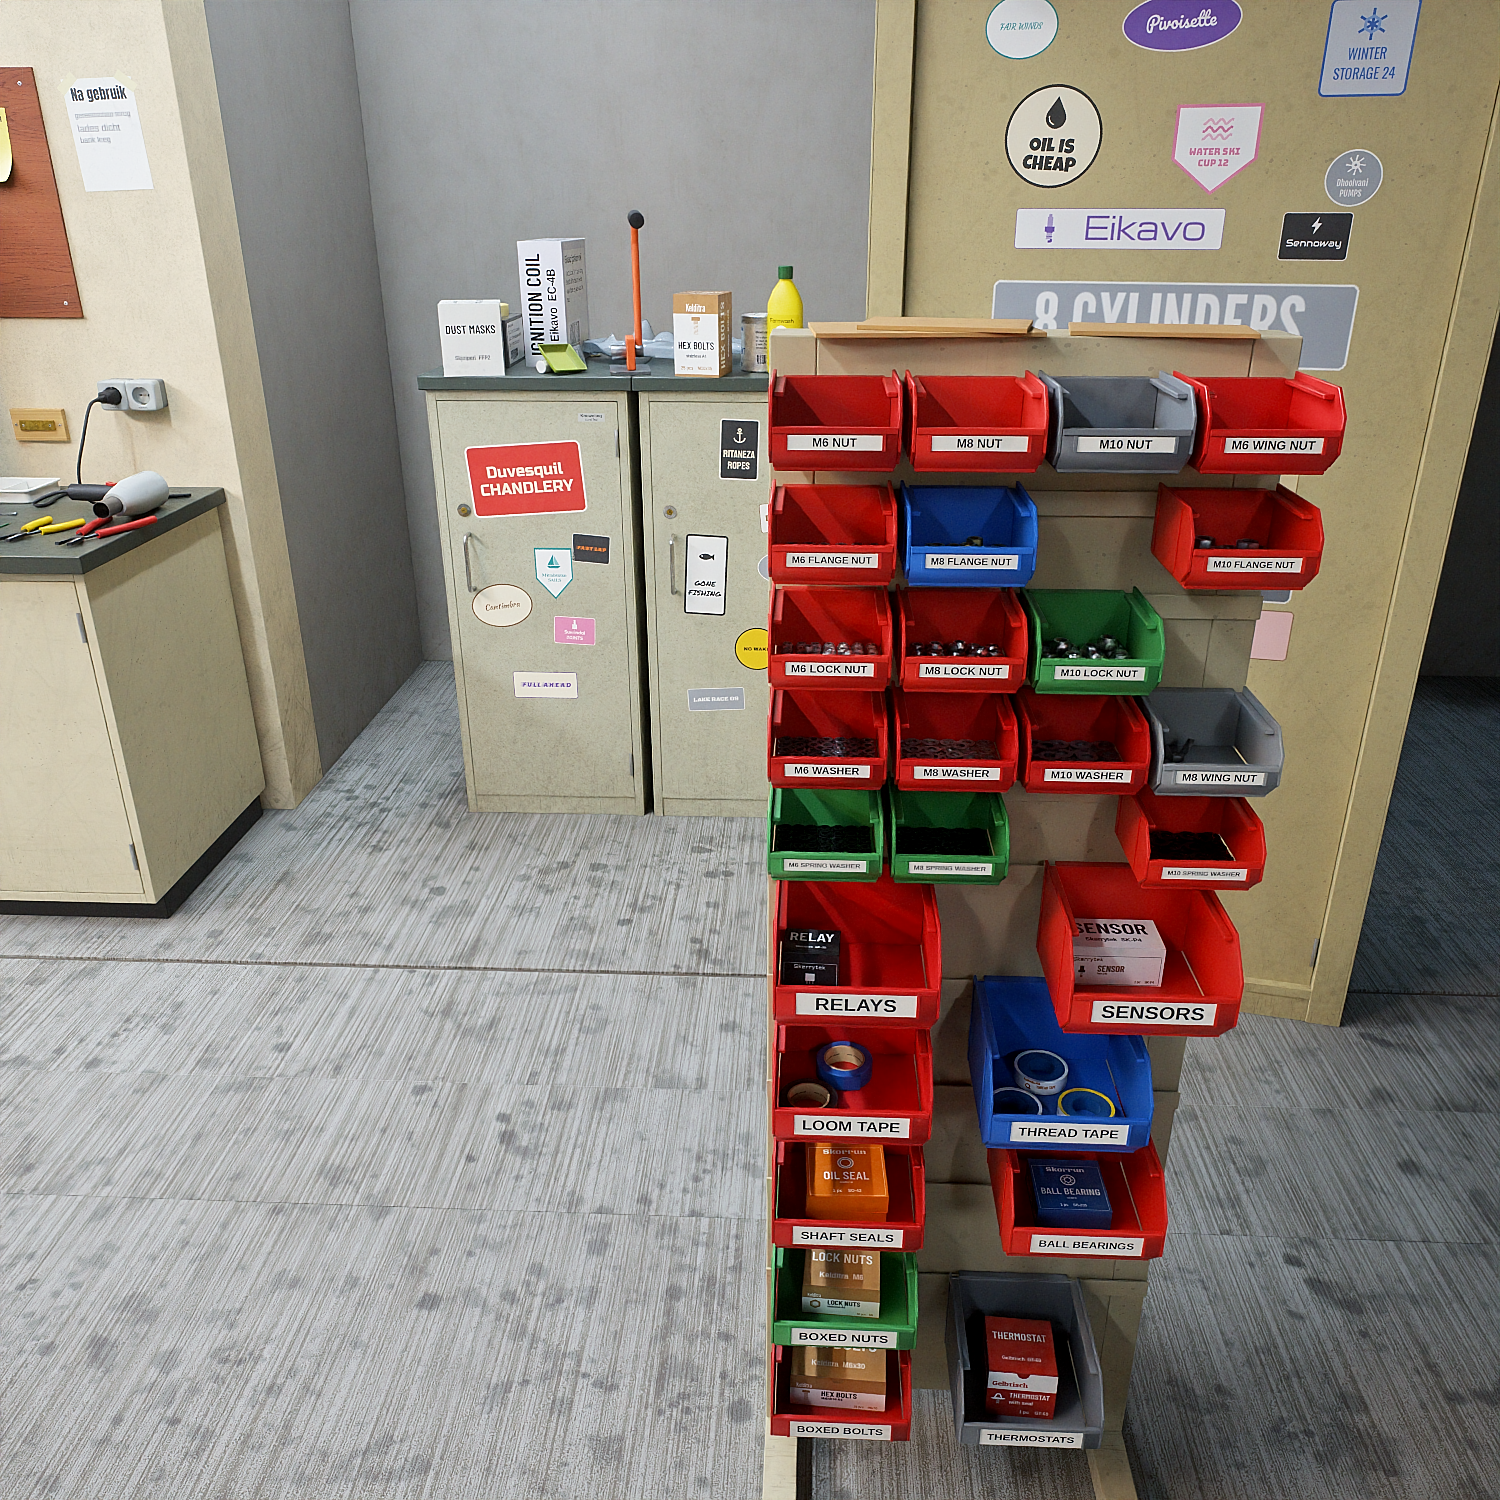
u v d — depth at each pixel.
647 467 2.837
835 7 3.440
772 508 1.000
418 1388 1.654
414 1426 1.603
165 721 2.689
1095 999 1.096
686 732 3.095
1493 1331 1.735
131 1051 2.311
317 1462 1.557
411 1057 2.294
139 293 2.733
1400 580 2.038
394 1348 1.712
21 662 2.454
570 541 2.915
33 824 2.600
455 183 3.665
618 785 3.162
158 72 2.557
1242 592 1.119
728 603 2.957
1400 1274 1.827
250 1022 2.392
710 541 2.898
